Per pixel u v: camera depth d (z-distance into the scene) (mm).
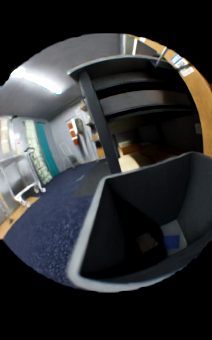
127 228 290
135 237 278
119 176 210
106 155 269
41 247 190
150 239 218
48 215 587
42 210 678
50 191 1224
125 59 118
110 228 136
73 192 991
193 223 107
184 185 193
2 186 519
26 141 1409
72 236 354
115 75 208
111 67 175
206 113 69
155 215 247
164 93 203
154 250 158
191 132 397
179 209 229
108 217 149
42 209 699
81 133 2434
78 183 1243
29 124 1360
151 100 228
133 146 1137
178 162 175
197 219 94
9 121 693
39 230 363
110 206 187
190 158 163
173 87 191
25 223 397
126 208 244
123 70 201
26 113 1187
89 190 926
